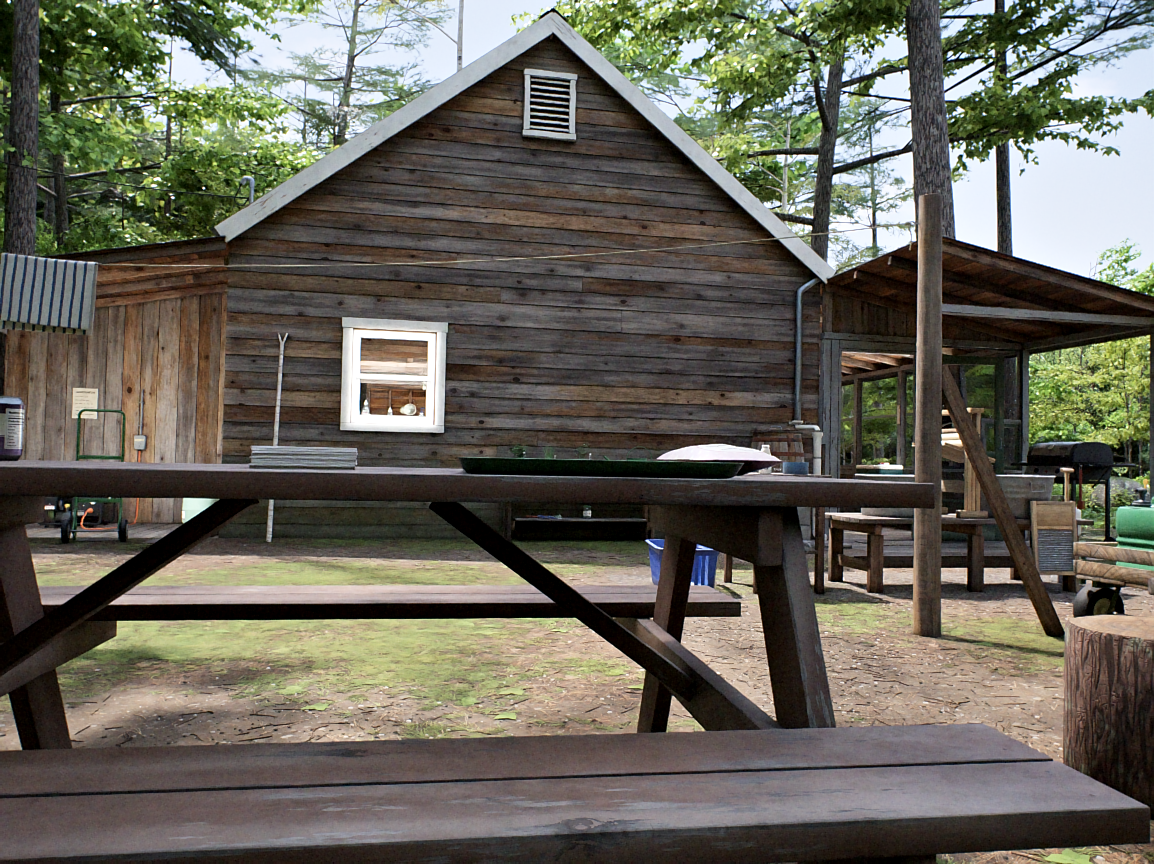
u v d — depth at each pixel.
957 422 3.954
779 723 1.254
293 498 1.138
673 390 8.674
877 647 3.628
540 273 8.420
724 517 1.410
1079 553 3.887
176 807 0.816
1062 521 5.418
